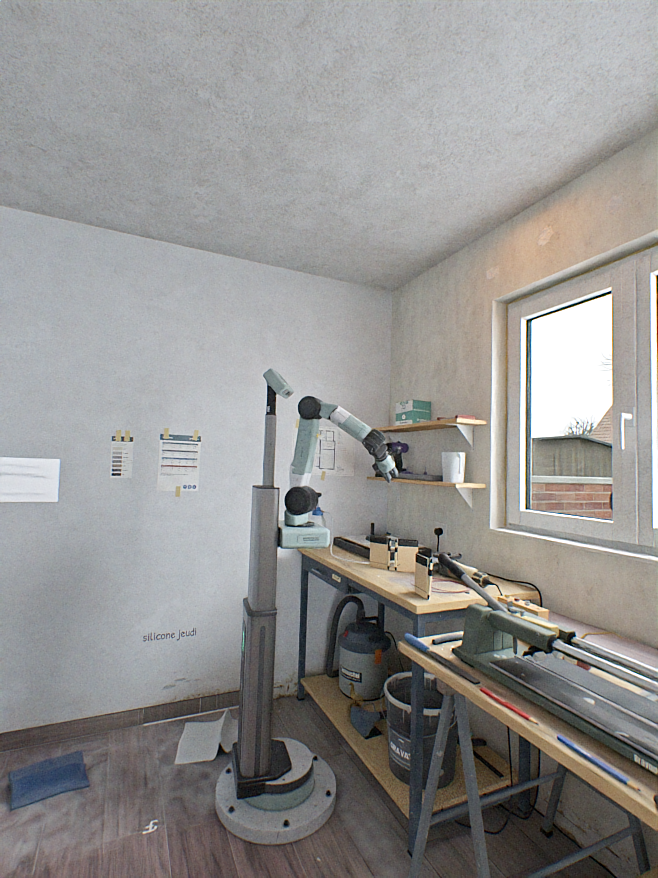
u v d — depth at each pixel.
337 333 2.805
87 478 2.201
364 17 1.164
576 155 1.644
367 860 1.519
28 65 1.340
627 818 1.469
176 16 1.177
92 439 2.217
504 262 2.093
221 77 1.360
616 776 0.837
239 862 1.495
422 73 1.323
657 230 1.490
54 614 2.120
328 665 2.438
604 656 1.070
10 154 1.740
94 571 2.196
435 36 1.209
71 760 1.965
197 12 1.165
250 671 1.701
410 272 2.677
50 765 1.918
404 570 2.039
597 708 1.001
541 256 1.903
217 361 2.488
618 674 0.970
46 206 2.095
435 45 1.234
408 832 1.641
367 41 1.229
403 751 1.717
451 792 1.677
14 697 2.042
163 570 2.327
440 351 2.489
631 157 1.576
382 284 2.867
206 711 2.376
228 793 1.740
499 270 2.119
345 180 1.832
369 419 2.875
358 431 1.801
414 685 1.573
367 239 2.303
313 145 1.637
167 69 1.338
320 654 2.668
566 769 1.607
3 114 1.536
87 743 2.091
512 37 1.205
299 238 2.316
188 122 1.545
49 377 2.152
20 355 2.108
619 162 1.615
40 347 2.142
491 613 1.298
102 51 1.286
